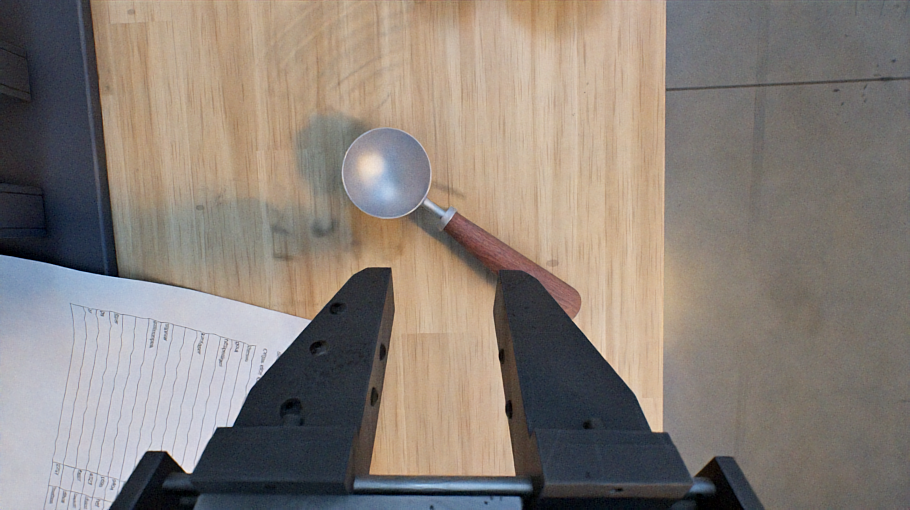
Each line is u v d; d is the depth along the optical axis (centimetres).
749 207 108.5
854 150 106.3
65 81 21.5
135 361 23.5
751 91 106.1
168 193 22.6
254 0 21.6
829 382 111.5
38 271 21.9
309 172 22.3
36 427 24.0
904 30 103.5
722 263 110.0
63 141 21.8
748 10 104.5
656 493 8.5
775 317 110.6
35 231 21.6
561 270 22.2
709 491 9.2
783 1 104.0
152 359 23.4
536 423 9.9
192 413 23.6
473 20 21.3
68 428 23.9
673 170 108.5
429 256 22.4
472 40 21.4
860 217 107.6
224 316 23.0
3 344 23.6
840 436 112.6
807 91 105.6
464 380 22.9
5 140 21.9
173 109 22.3
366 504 8.4
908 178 106.4
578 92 21.4
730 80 106.1
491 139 21.7
